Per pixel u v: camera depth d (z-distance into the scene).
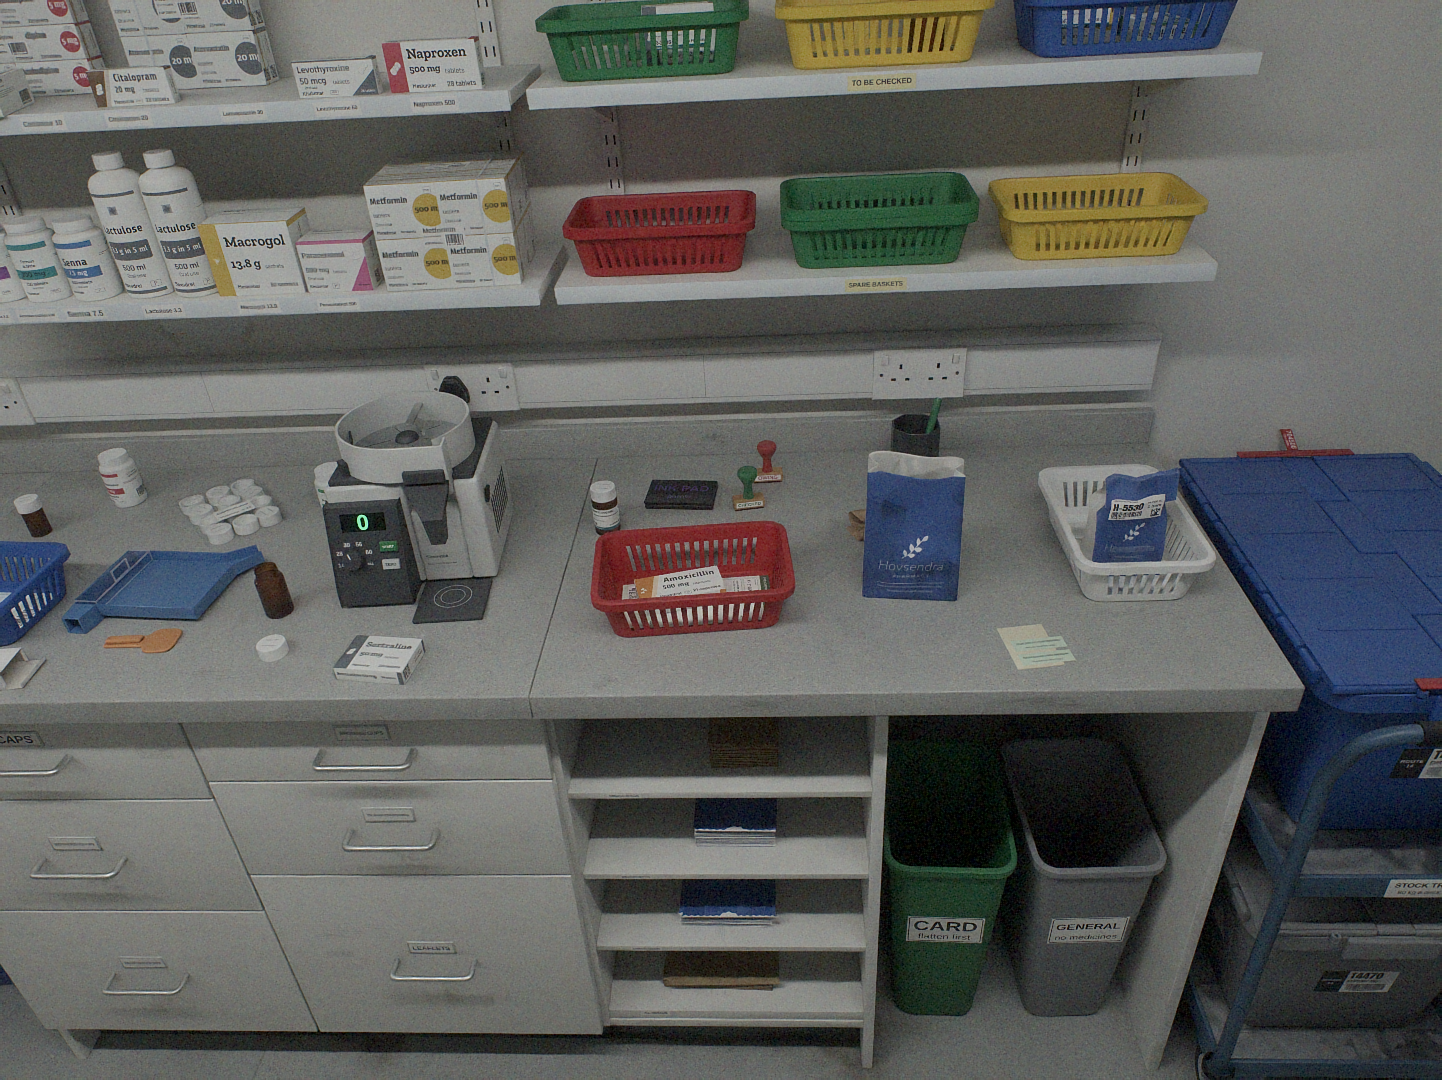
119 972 1.743
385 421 1.563
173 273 1.500
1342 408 1.754
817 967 1.828
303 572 1.585
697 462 1.810
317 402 1.780
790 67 1.360
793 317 1.708
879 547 1.403
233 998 1.770
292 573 1.584
